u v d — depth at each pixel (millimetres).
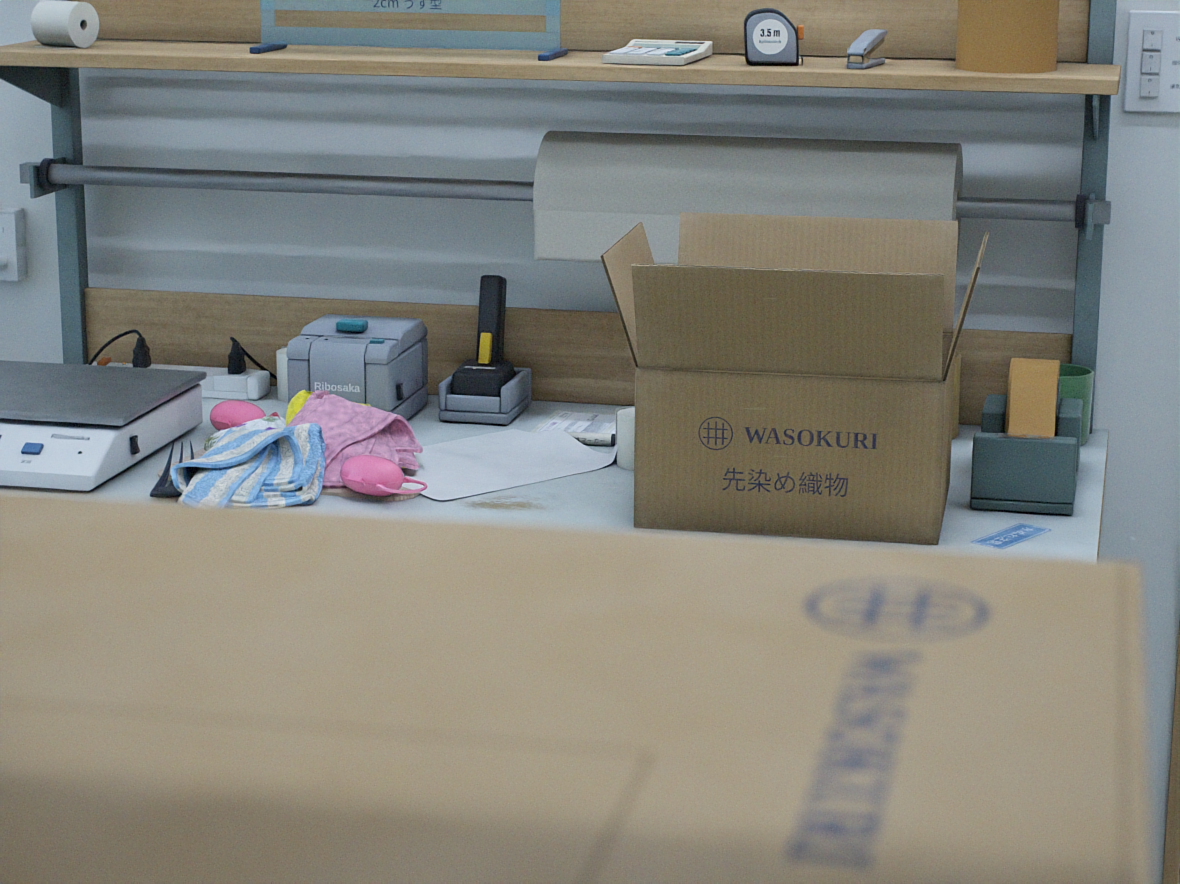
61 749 295
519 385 3045
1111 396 3015
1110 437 3028
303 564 370
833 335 2451
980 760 292
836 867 262
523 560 373
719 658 329
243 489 2641
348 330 2976
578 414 3063
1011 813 277
